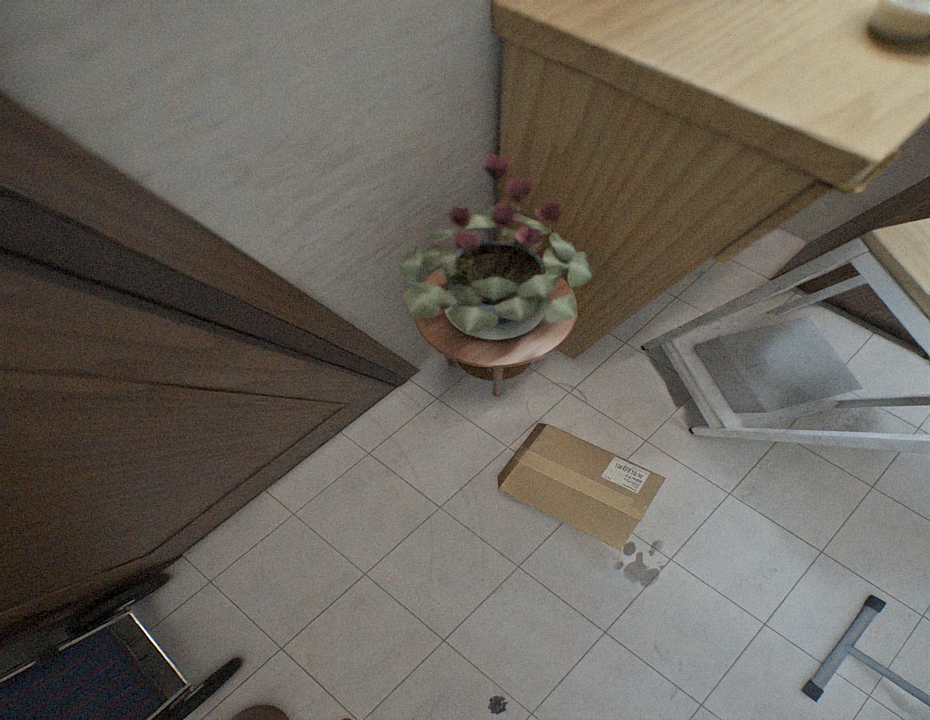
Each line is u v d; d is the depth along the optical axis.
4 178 0.170
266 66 0.214
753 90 0.242
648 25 0.263
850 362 1.021
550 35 0.273
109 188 0.200
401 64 0.270
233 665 0.748
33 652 0.732
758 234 0.322
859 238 0.417
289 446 0.769
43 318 0.232
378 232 0.411
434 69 0.293
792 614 0.826
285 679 0.791
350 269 0.431
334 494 0.913
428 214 0.451
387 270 0.490
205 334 0.340
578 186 0.402
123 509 0.499
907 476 0.922
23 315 0.222
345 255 0.404
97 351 0.277
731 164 0.281
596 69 0.275
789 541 0.875
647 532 0.882
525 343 0.499
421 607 0.834
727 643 0.809
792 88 0.242
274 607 0.835
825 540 0.875
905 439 0.453
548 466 0.773
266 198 0.282
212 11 0.180
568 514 0.743
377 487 0.918
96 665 0.663
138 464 0.436
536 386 1.002
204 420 0.458
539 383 1.005
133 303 0.265
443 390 0.999
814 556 0.864
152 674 0.795
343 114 0.270
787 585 0.845
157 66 0.183
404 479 0.925
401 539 0.879
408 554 0.869
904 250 0.393
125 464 0.418
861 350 1.032
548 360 1.026
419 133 0.336
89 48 0.163
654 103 0.272
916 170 0.839
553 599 0.838
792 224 1.130
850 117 0.233
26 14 0.145
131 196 0.210
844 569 0.855
